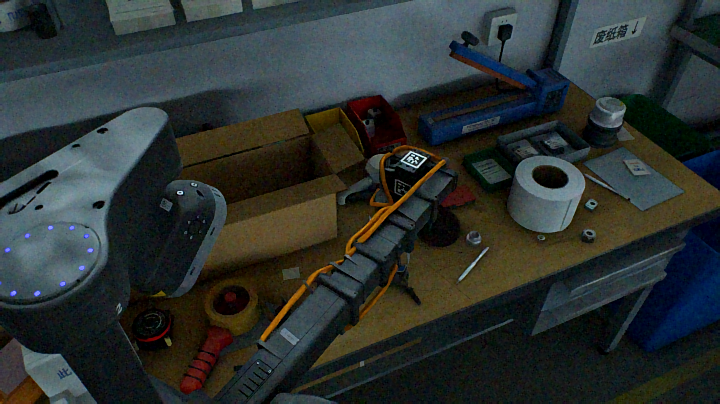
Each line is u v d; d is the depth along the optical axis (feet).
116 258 1.192
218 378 3.247
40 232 1.166
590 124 4.744
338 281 2.180
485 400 5.695
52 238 1.154
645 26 6.006
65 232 1.166
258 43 4.244
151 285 1.620
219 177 3.841
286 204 3.322
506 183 4.398
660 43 6.312
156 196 1.466
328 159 3.724
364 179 4.358
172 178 1.556
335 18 4.377
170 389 1.712
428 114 4.842
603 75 6.264
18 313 1.033
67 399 2.913
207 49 4.105
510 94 5.067
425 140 4.901
